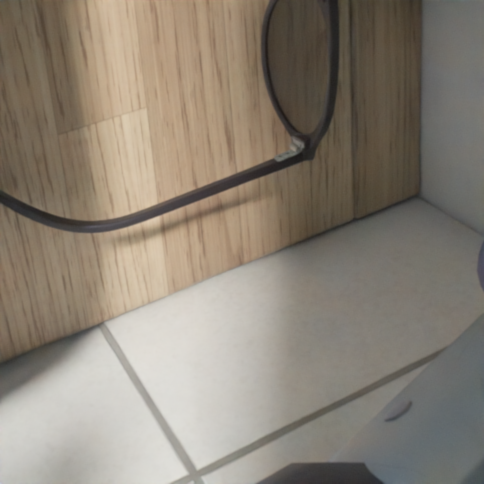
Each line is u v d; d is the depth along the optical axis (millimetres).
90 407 335
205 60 361
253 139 385
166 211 334
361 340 349
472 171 403
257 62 373
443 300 365
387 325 355
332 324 361
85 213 358
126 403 334
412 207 438
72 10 328
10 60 323
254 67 373
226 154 381
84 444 317
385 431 54
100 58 339
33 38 324
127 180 362
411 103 421
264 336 360
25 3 319
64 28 329
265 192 397
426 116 425
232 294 391
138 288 382
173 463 303
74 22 330
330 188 415
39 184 344
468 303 361
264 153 390
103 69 341
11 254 348
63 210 353
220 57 364
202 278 397
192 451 307
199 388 336
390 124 419
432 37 406
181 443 311
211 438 311
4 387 353
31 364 365
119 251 371
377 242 413
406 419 54
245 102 377
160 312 386
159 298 390
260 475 292
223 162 381
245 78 373
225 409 324
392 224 426
